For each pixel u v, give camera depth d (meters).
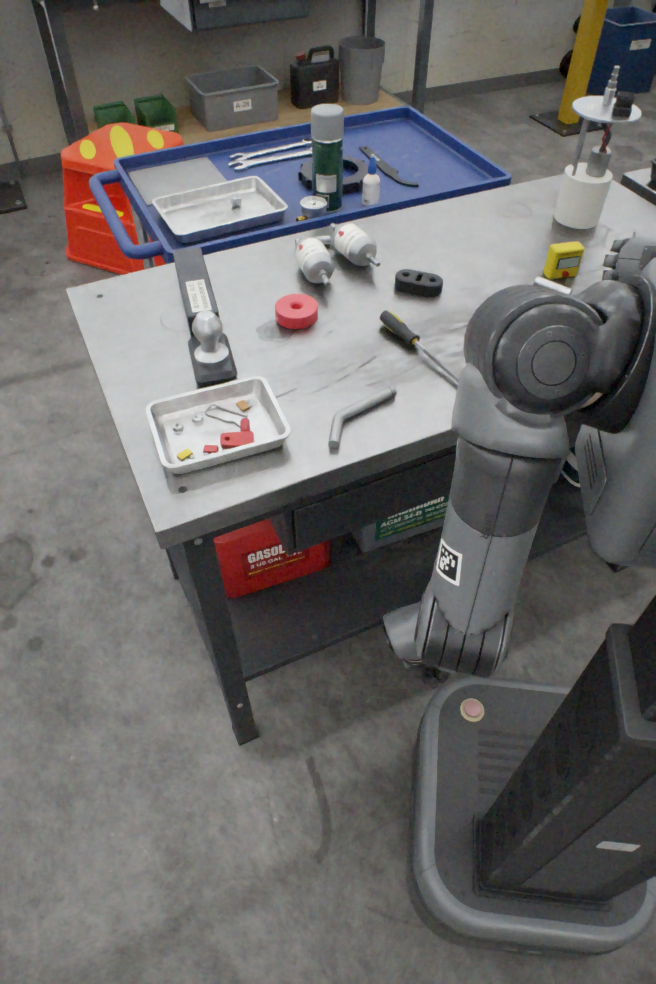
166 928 1.268
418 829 1.177
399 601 1.498
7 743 1.500
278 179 1.522
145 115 3.059
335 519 1.041
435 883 1.106
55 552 1.848
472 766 1.231
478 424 0.536
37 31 2.972
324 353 1.055
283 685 1.599
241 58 3.437
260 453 0.912
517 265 1.229
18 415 2.210
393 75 3.854
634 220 1.348
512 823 0.924
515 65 4.140
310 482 0.890
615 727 0.588
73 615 1.719
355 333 1.089
